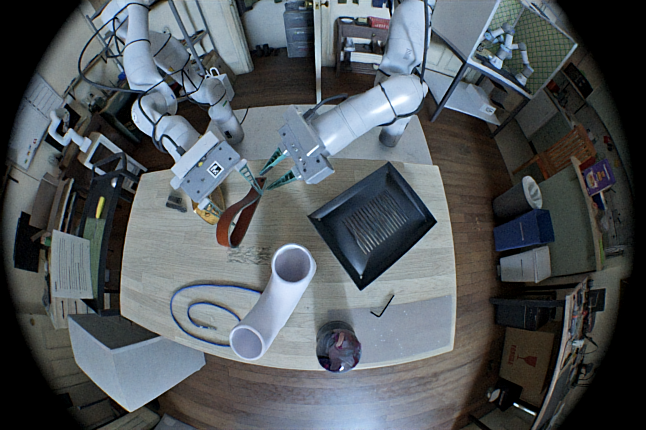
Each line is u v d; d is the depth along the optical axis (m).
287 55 1.954
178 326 0.393
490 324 0.963
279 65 1.864
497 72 0.753
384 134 0.684
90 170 0.925
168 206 0.505
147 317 0.396
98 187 0.503
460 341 0.955
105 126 1.005
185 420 0.711
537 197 0.839
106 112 0.934
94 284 0.362
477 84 1.482
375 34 1.170
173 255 0.462
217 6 0.901
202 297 0.428
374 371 0.942
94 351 0.282
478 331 0.960
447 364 0.906
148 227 0.489
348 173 0.530
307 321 0.414
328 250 0.466
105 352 0.298
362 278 0.407
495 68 0.730
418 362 0.939
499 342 0.893
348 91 1.658
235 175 0.535
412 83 0.216
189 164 0.237
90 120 0.769
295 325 0.411
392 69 0.252
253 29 1.700
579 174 0.398
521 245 0.857
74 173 0.714
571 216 0.533
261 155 0.722
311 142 0.247
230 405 0.834
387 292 0.431
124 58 0.137
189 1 0.721
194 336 0.390
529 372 0.460
